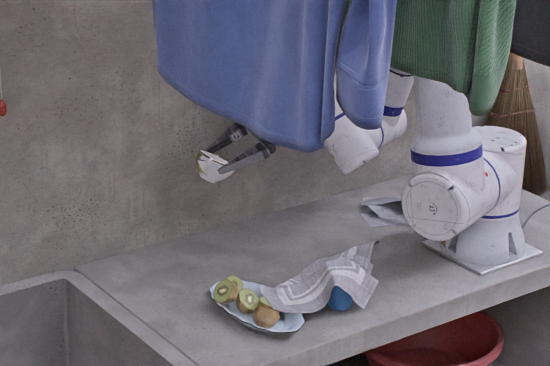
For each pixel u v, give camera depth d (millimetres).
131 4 3023
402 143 3663
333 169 3548
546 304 3452
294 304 2947
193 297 3039
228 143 3211
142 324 2922
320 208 3495
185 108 3205
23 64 2917
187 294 3051
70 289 3103
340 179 3575
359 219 3438
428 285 3117
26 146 2989
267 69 1714
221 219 3384
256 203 3433
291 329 2858
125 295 3041
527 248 3285
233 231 3358
